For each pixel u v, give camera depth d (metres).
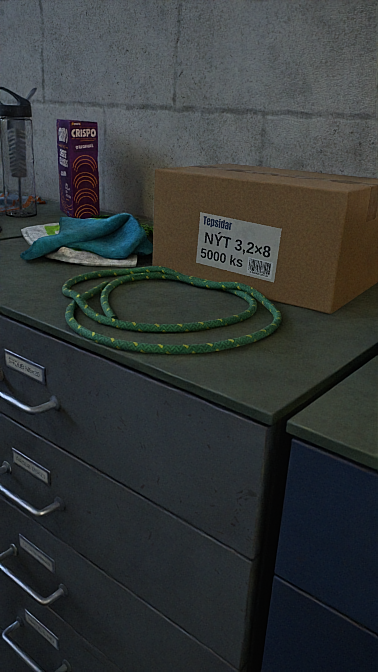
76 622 0.810
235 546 0.560
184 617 0.643
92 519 0.713
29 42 1.448
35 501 0.794
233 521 0.553
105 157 1.383
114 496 0.669
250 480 0.524
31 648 0.931
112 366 0.609
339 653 0.510
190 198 0.815
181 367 0.565
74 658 0.843
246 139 1.124
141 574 0.676
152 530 0.639
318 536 0.491
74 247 0.951
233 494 0.543
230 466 0.536
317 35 0.983
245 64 1.084
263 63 1.060
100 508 0.695
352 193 0.696
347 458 0.458
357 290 0.819
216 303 0.764
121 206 1.391
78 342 0.631
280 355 0.607
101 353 0.611
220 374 0.554
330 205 0.703
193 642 0.645
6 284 0.797
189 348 0.593
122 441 0.632
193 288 0.825
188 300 0.771
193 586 0.618
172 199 0.833
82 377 0.649
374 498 0.445
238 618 0.585
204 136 1.185
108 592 0.733
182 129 1.216
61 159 1.293
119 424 0.628
